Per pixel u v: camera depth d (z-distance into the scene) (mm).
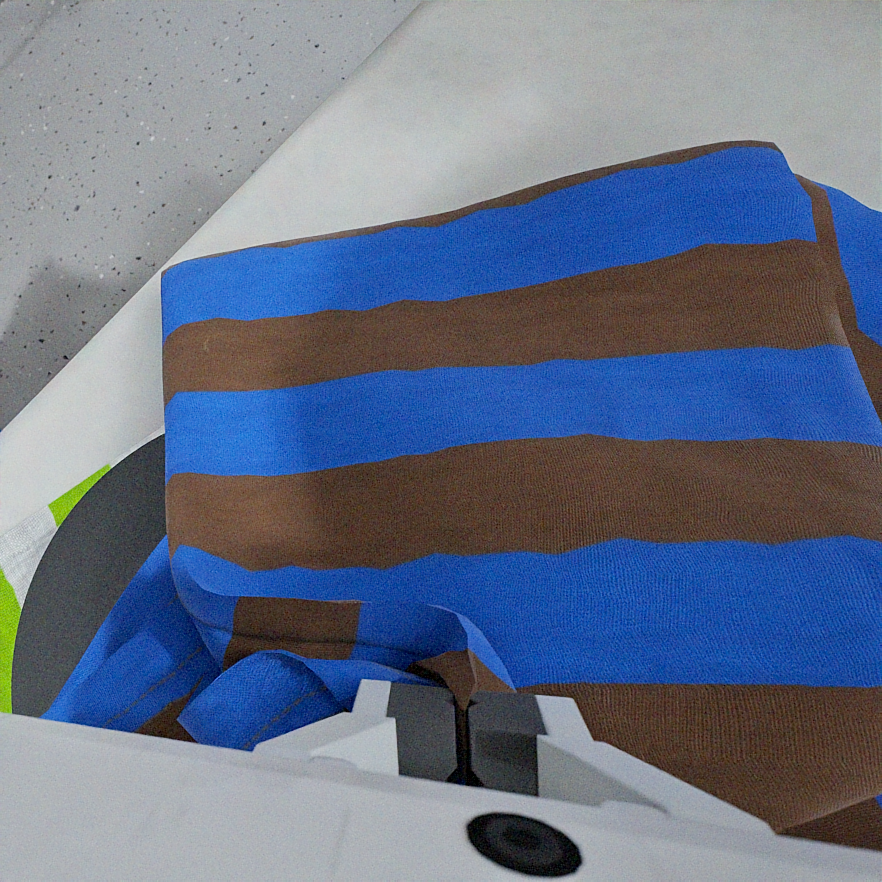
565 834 52
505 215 155
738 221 130
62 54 1166
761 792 90
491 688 105
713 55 164
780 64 159
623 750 100
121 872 54
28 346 1073
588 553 112
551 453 121
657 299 134
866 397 116
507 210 156
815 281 124
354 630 117
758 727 92
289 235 191
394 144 186
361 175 187
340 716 96
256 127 1018
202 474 154
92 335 1039
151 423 193
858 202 139
